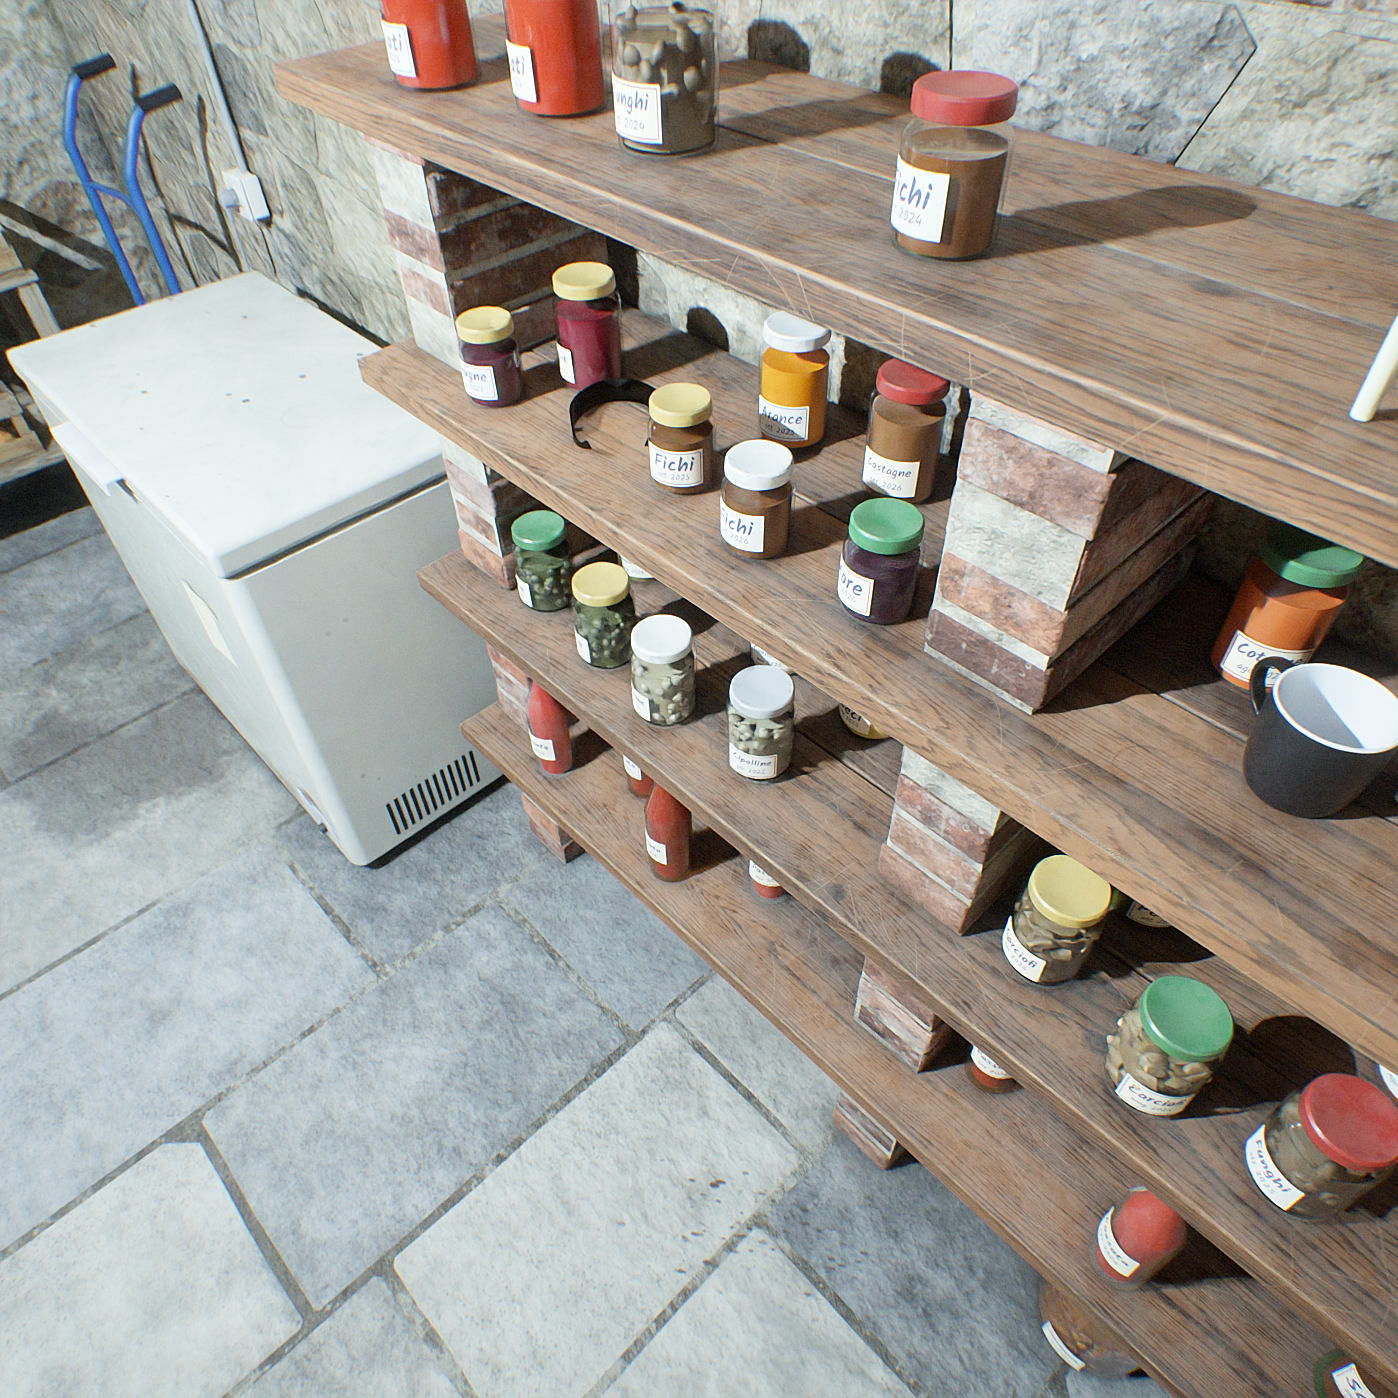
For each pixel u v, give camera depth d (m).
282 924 1.990
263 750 2.148
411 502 1.649
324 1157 1.675
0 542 2.903
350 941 1.961
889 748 1.304
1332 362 0.578
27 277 2.421
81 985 1.906
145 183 2.687
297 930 1.980
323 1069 1.781
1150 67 0.791
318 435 1.666
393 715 1.870
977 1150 1.296
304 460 1.613
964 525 0.796
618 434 1.179
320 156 1.892
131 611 2.673
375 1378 1.455
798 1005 1.442
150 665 2.525
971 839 0.994
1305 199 0.751
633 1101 1.729
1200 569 0.986
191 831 2.156
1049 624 0.782
